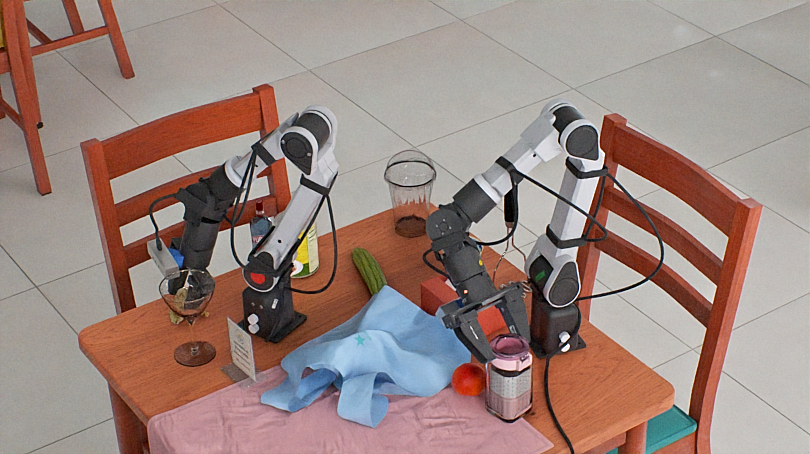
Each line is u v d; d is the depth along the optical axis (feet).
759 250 14.350
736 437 12.302
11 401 12.828
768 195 15.088
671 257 14.288
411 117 16.425
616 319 13.557
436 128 16.233
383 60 17.452
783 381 12.842
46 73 17.361
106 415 12.664
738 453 12.153
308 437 8.642
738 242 9.606
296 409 8.802
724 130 16.086
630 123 16.242
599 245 10.736
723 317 9.820
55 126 16.418
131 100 16.832
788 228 14.628
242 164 8.885
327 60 17.479
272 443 8.608
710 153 15.729
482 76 17.111
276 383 9.023
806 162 15.557
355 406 8.652
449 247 8.515
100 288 14.073
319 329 9.430
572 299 9.044
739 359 13.083
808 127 16.102
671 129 16.122
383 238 10.198
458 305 8.713
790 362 13.038
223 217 9.163
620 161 10.441
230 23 18.262
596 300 13.783
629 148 10.327
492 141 16.000
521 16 18.259
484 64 17.331
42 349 13.376
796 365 13.005
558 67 17.243
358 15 18.362
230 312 9.585
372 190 15.297
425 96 16.779
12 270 14.326
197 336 9.398
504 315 8.667
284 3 18.656
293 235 9.001
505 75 17.119
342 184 15.396
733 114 16.344
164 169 15.687
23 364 13.216
